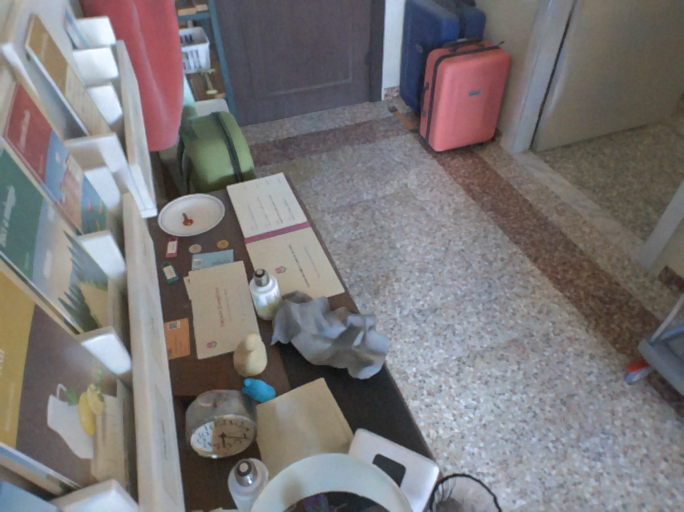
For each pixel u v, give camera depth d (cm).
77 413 30.3
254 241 104.1
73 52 73.4
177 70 110.3
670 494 140.3
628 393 163.0
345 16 276.7
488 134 268.9
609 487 141.9
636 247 213.1
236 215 110.4
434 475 61.9
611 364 171.1
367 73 304.8
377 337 80.9
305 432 71.8
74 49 76.9
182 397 71.6
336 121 302.4
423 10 260.0
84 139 54.7
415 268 207.7
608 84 253.3
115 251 44.1
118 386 37.2
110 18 90.9
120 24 91.8
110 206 53.7
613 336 179.6
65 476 26.5
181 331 87.0
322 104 308.1
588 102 256.9
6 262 29.9
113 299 44.7
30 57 51.2
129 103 70.0
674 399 161.2
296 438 71.4
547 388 164.9
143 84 99.8
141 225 54.1
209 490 67.2
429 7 258.6
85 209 46.7
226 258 100.4
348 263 211.1
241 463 58.9
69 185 45.0
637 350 175.0
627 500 139.3
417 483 60.7
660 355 151.4
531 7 227.1
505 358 173.9
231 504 65.8
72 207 43.5
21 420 24.9
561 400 161.7
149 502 30.4
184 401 72.4
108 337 34.9
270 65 280.1
